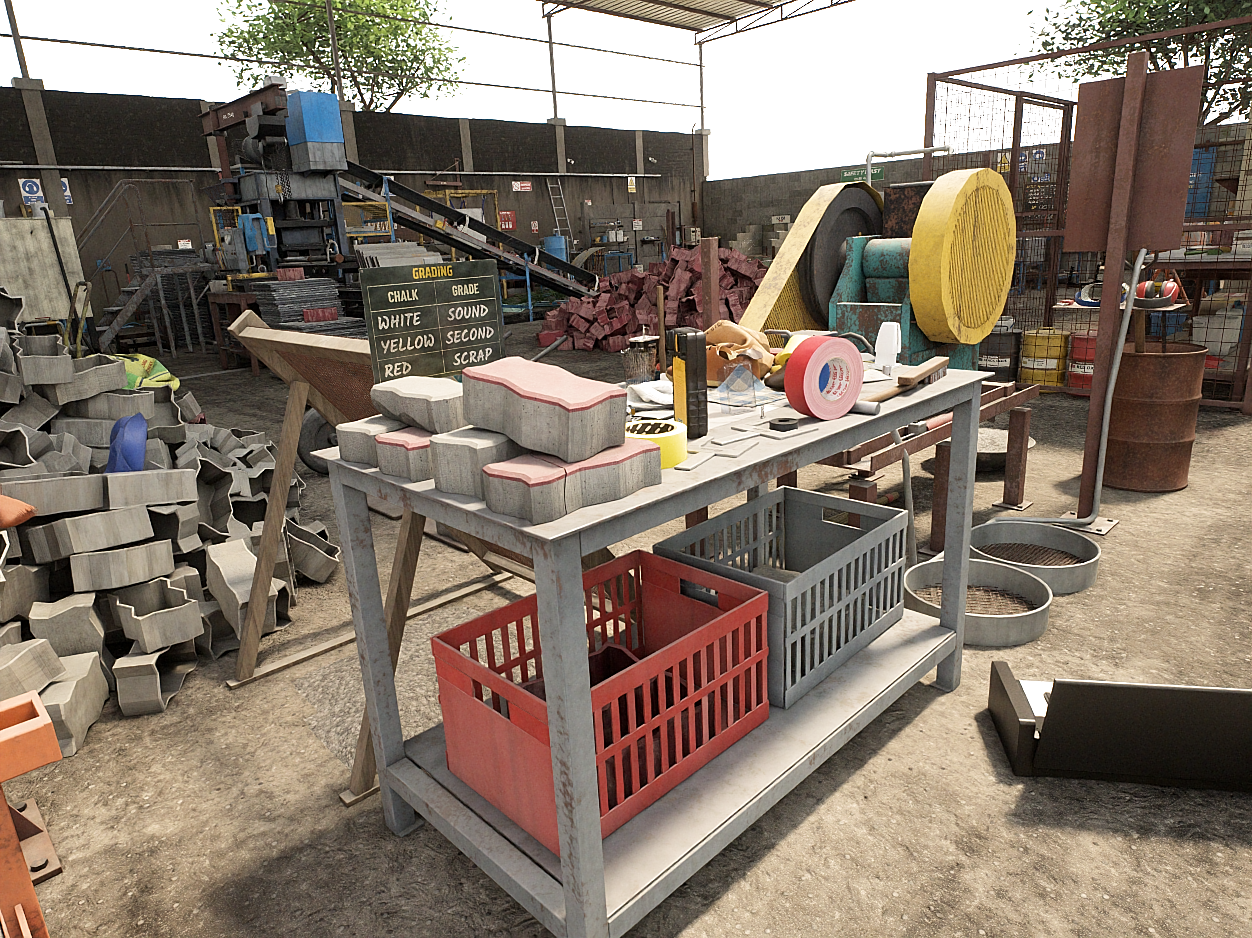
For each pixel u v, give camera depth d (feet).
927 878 4.743
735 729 5.126
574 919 3.834
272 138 25.700
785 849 5.022
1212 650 6.994
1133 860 4.793
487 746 4.572
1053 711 5.167
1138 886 4.608
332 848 5.237
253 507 10.066
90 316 21.773
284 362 7.215
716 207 80.985
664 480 3.794
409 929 4.584
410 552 5.626
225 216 30.957
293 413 7.190
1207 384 17.248
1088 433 9.617
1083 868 4.754
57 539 7.285
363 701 6.615
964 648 7.244
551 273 40.452
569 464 3.424
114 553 7.221
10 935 3.629
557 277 40.760
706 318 8.371
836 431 4.520
